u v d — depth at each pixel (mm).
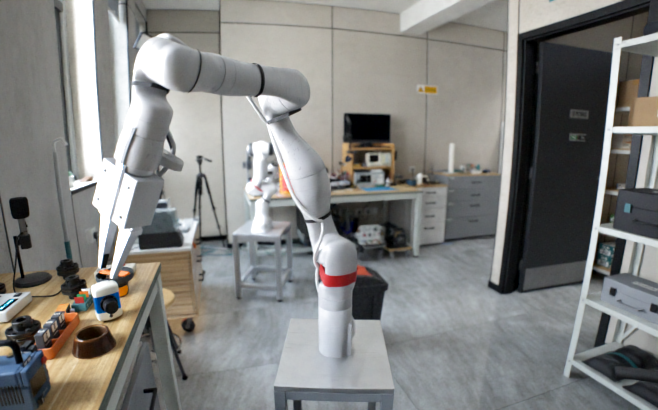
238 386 1862
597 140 2786
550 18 2242
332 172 4452
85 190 2000
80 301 832
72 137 2236
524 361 2002
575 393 1694
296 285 3225
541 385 1779
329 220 931
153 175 586
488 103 4877
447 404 1697
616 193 2901
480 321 2509
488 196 4556
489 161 5073
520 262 2920
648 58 1684
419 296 2963
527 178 2766
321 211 886
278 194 3568
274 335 2391
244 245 4320
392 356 2135
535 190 2742
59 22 2059
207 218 4552
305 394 833
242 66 627
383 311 2719
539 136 2649
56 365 613
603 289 1672
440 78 4594
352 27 4146
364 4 3974
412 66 4454
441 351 2164
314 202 852
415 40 4393
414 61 4447
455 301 2847
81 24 2140
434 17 3683
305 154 819
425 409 1672
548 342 2180
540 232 2841
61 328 702
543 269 2931
